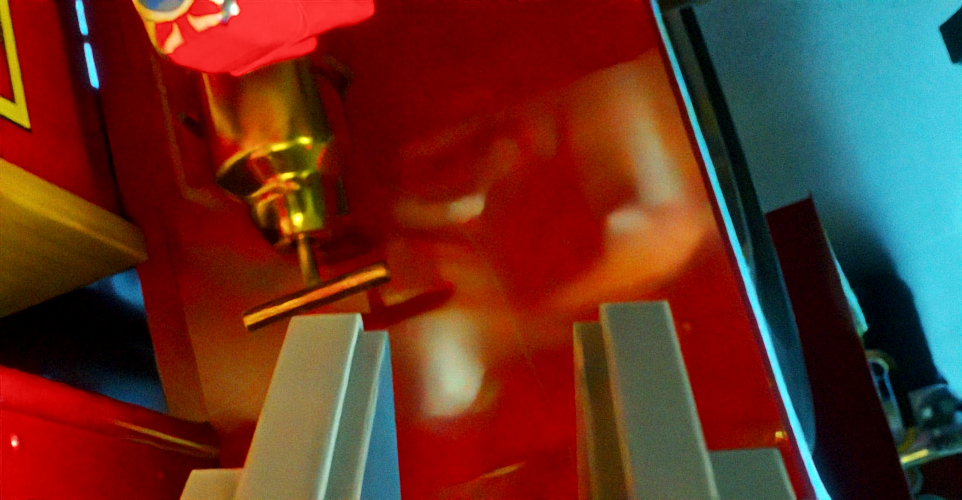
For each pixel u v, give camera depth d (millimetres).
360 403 117
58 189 901
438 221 944
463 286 932
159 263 988
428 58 967
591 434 111
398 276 944
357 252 954
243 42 646
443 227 943
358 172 964
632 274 907
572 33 945
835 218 4779
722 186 1903
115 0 1035
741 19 3254
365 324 944
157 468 881
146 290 987
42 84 954
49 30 987
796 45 3458
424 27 971
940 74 3866
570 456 897
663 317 127
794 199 4491
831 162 4273
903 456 4624
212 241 981
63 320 1208
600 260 914
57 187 901
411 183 953
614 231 915
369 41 979
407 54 971
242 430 951
